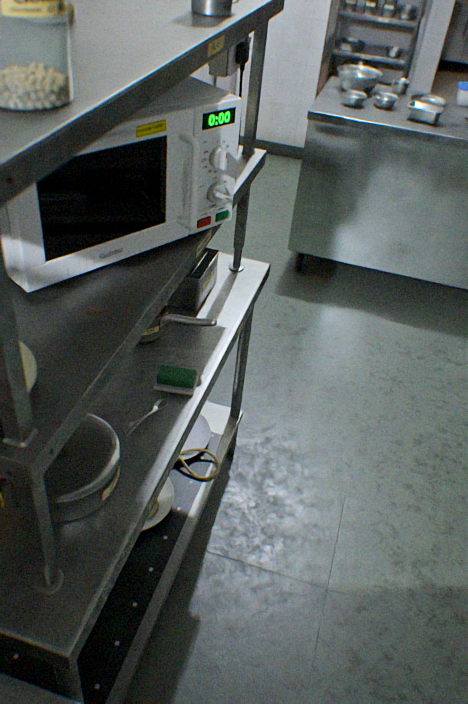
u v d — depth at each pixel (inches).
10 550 41.28
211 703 65.86
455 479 93.57
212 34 39.33
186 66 36.08
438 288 136.94
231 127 44.65
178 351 59.27
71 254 40.57
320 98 121.57
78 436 45.34
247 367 109.91
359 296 131.52
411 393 108.28
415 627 74.54
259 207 161.01
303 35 168.47
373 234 126.34
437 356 117.35
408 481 92.45
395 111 119.19
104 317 39.31
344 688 68.26
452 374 113.46
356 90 125.19
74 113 25.76
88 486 42.07
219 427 86.02
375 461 95.02
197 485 77.74
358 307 128.17
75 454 43.98
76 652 37.44
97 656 60.34
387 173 118.08
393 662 70.99
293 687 67.87
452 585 79.43
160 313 61.88
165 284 42.91
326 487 90.19
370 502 88.74
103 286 42.05
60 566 40.69
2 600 38.55
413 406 105.66
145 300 41.18
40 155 23.57
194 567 78.22
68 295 40.86
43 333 37.50
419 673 70.27
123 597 65.31
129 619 63.51
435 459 96.44
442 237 122.47
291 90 178.02
